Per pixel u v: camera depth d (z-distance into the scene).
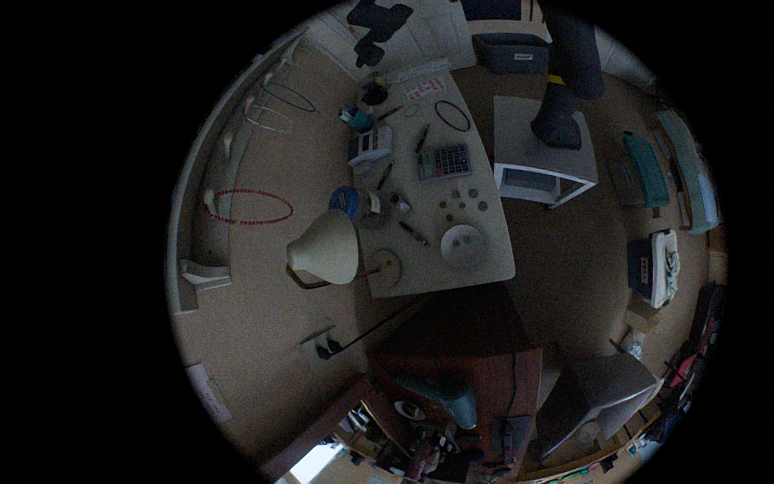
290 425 0.112
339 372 0.314
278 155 0.202
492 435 0.338
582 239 0.937
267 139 0.153
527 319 1.100
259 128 0.114
